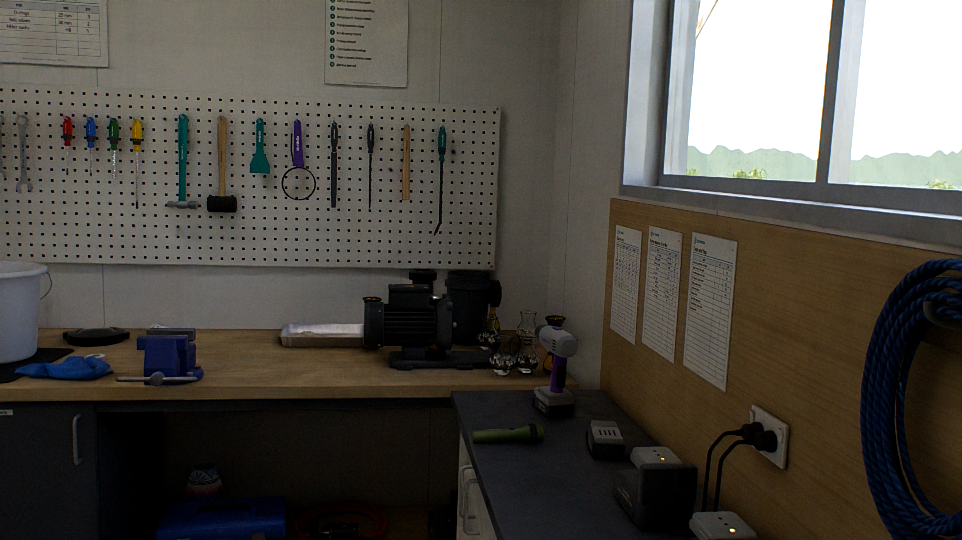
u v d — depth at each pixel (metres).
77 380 2.187
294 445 3.002
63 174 2.726
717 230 1.560
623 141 2.170
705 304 1.606
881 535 1.052
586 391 2.260
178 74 2.759
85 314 2.824
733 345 1.485
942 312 0.855
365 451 3.047
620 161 2.206
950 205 1.089
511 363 2.368
